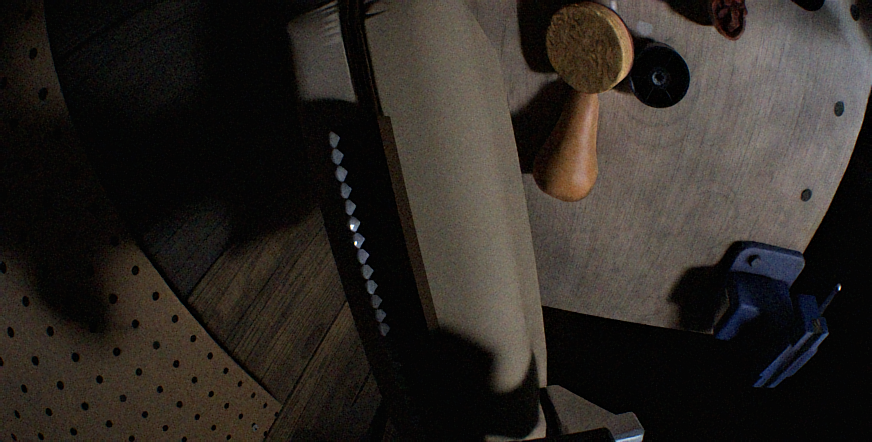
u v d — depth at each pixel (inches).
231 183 10.77
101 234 5.73
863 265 37.90
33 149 3.53
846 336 29.30
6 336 2.51
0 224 2.69
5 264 2.83
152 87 7.16
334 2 3.53
